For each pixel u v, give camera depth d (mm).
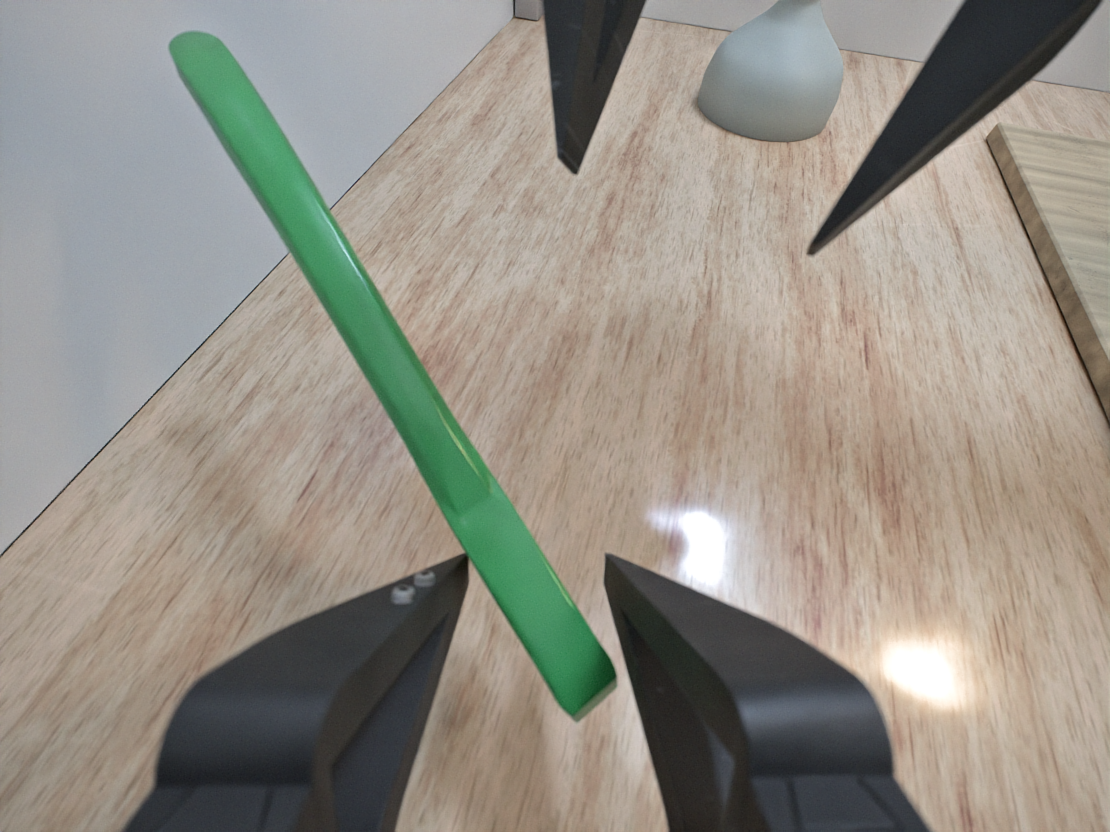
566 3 101
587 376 249
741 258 308
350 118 313
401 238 304
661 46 491
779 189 354
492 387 242
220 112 120
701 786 87
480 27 452
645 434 231
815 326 276
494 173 349
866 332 275
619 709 167
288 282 277
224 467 211
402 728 95
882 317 283
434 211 321
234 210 247
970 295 297
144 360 221
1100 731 170
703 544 202
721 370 255
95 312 196
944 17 467
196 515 199
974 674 178
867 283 299
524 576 117
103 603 179
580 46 103
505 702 167
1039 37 71
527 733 162
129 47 184
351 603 94
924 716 170
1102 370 256
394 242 301
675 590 105
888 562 201
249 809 56
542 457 221
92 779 151
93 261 191
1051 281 303
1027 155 370
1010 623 189
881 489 220
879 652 181
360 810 83
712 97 397
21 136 161
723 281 294
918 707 172
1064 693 176
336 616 87
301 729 60
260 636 175
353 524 200
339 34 285
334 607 91
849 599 192
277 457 215
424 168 349
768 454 227
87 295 192
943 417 244
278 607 181
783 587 193
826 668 70
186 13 200
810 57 360
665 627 90
